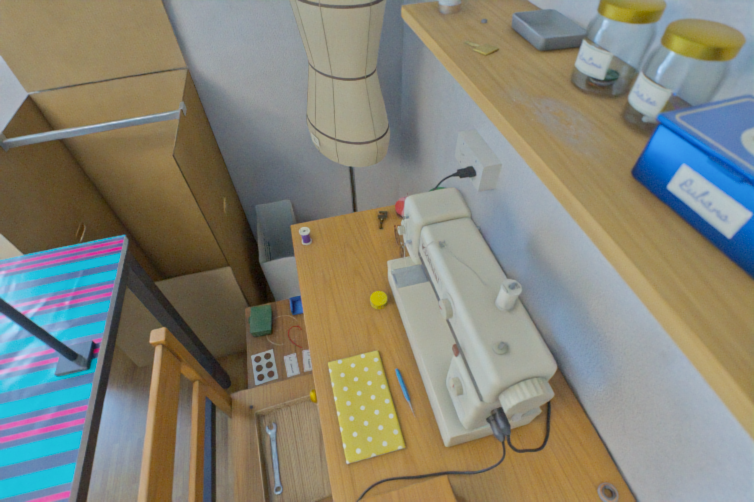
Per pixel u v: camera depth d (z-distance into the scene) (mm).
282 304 1317
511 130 404
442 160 1229
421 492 557
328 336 853
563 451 685
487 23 589
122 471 1372
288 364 1174
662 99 351
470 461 681
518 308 563
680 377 511
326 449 703
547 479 657
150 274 1765
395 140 1673
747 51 357
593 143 378
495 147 879
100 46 1121
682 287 265
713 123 289
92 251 904
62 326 772
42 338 642
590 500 634
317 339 849
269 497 910
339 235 1049
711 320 248
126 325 1322
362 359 808
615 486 645
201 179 1119
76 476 599
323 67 1032
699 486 512
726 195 268
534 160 375
